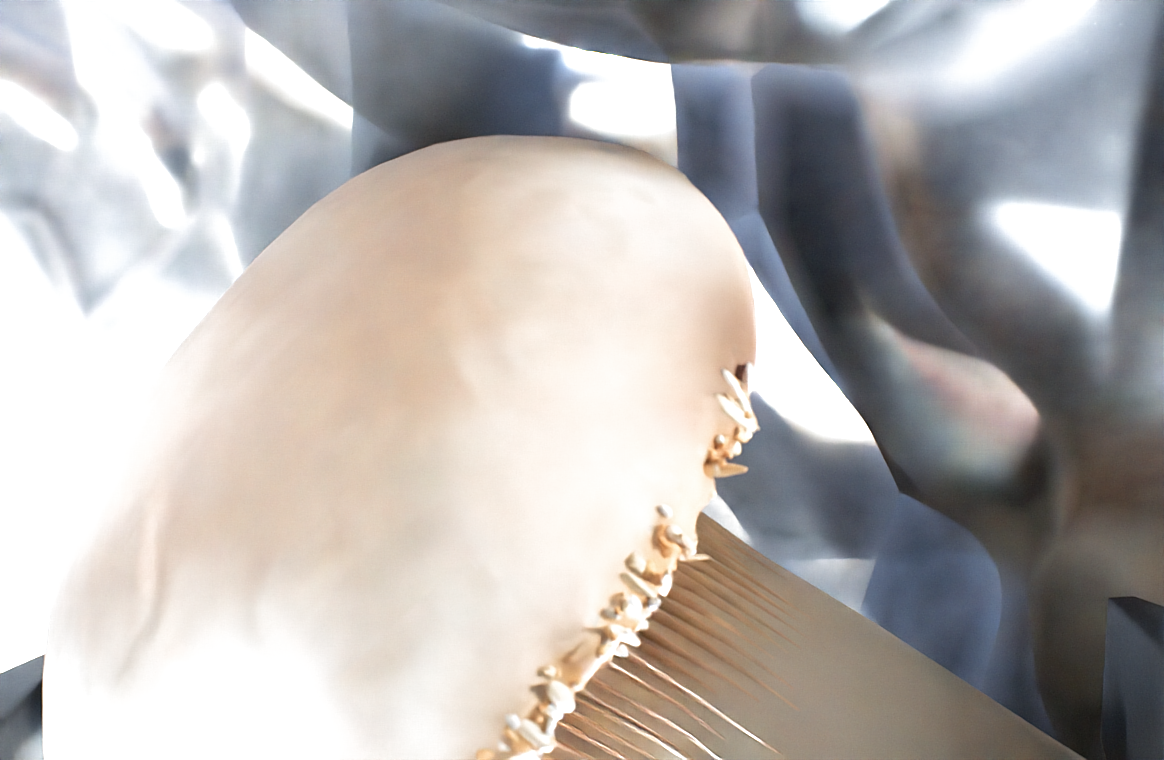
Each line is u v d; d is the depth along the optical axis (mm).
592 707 120
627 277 115
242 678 109
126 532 121
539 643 106
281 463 112
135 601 117
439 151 128
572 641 106
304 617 108
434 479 108
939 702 136
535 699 106
